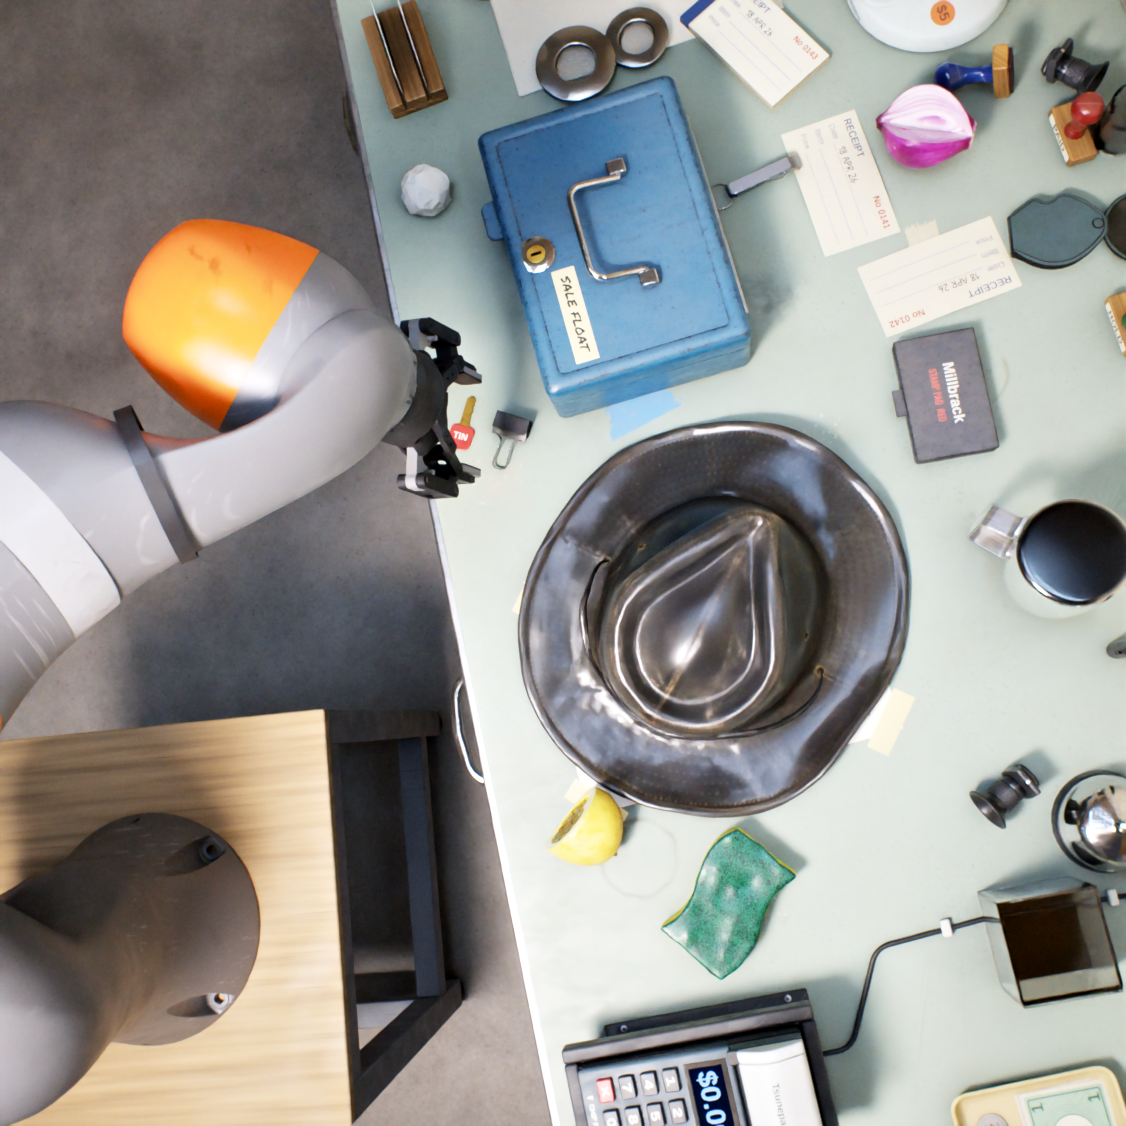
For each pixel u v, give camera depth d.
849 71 1.136
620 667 0.972
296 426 0.715
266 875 1.312
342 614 1.921
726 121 1.146
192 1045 1.299
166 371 0.738
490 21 1.192
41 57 2.129
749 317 1.118
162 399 2.011
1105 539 0.937
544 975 1.065
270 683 1.922
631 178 1.059
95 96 2.104
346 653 1.911
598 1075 0.969
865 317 1.103
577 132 1.071
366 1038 1.828
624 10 1.162
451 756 1.867
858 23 1.141
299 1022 1.287
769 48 1.141
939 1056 1.012
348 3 1.216
